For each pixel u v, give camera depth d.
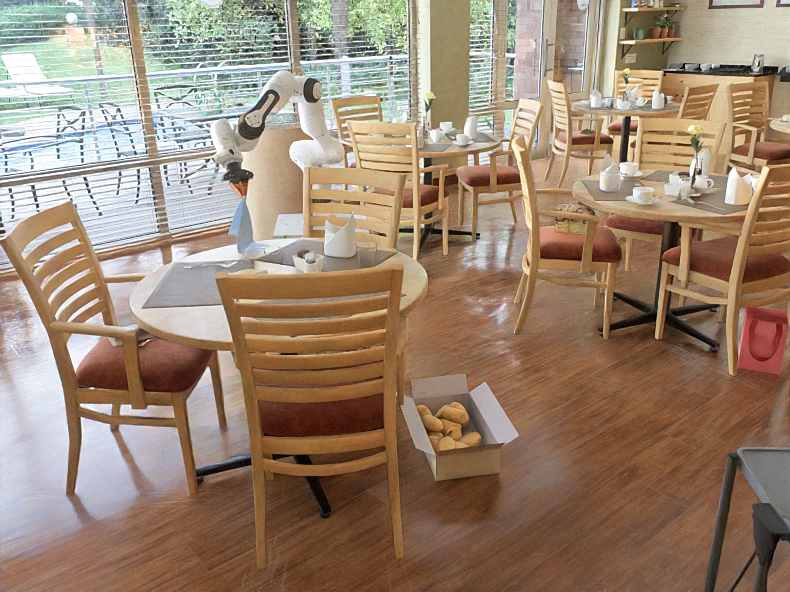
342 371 1.982
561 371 3.304
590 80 8.218
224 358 3.516
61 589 2.108
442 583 2.093
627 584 2.072
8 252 2.180
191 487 2.500
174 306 2.241
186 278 2.481
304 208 3.083
